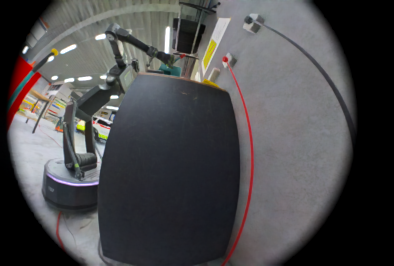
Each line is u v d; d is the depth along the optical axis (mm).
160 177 199
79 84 3165
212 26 671
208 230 130
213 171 230
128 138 225
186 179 209
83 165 268
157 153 226
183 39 1002
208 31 838
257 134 211
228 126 314
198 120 297
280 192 76
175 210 160
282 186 79
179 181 203
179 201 175
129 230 94
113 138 212
